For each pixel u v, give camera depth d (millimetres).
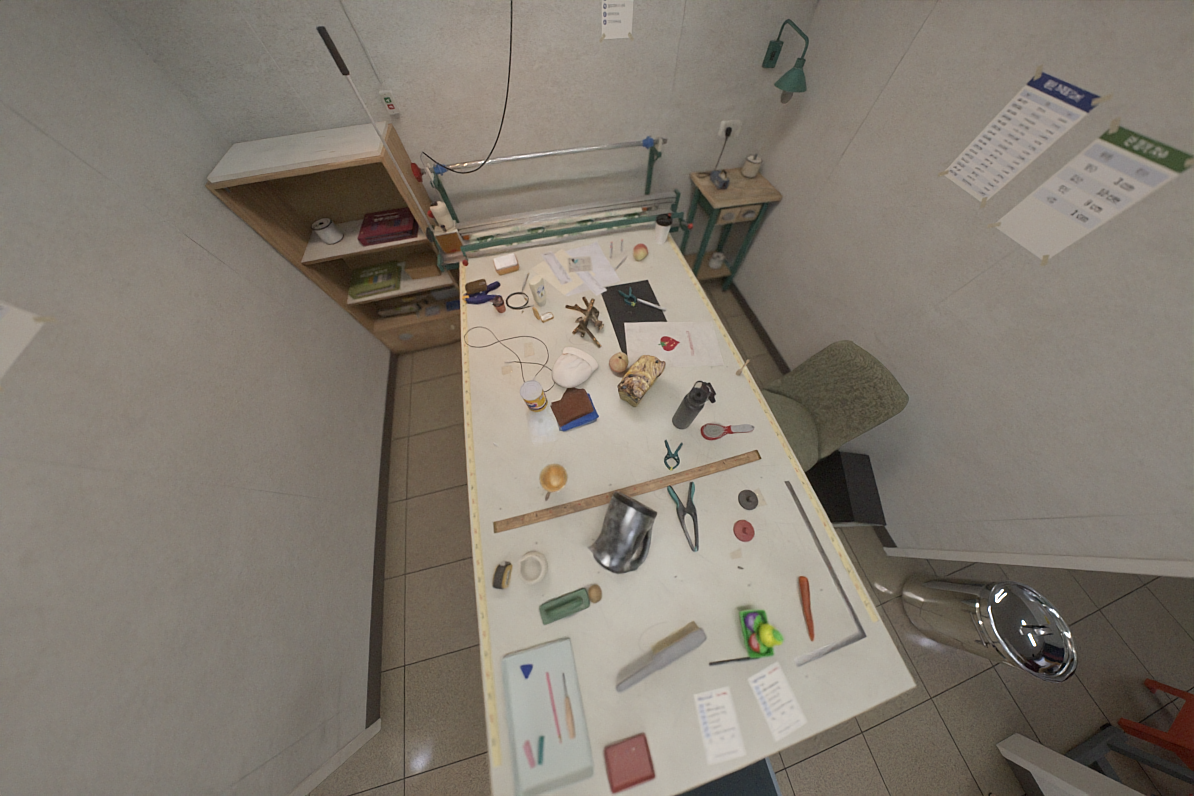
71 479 640
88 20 813
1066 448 911
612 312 1357
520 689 750
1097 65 700
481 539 923
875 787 1203
